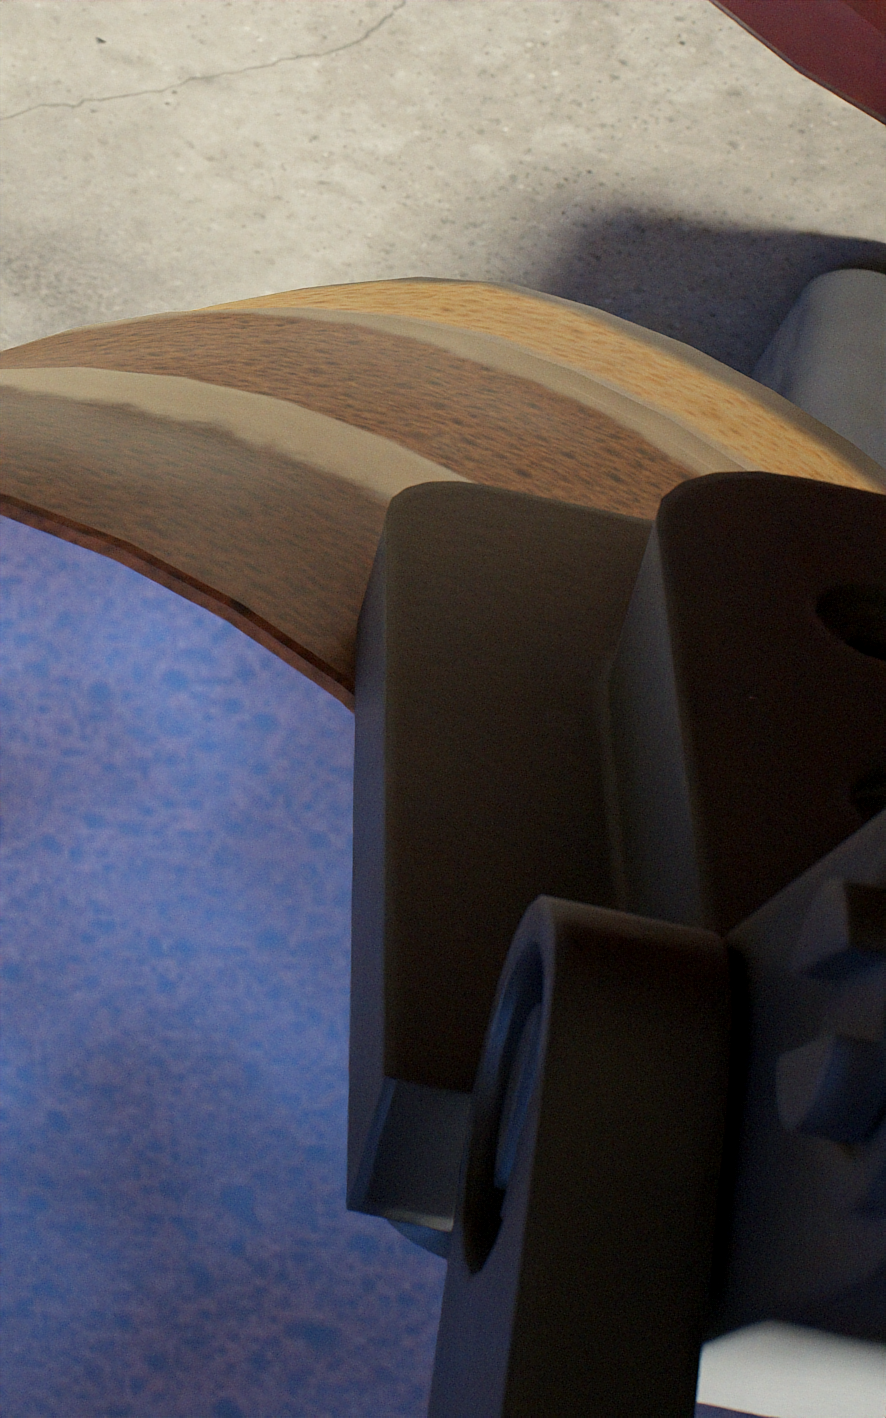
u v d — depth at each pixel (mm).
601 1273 111
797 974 102
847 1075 97
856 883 99
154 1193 162
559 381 205
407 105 1714
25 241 1848
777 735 135
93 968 162
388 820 139
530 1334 110
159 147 1774
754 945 117
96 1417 164
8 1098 164
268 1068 159
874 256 1721
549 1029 114
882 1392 114
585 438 197
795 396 1680
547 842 140
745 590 144
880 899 98
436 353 204
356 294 221
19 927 164
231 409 183
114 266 1848
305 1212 159
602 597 156
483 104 1702
